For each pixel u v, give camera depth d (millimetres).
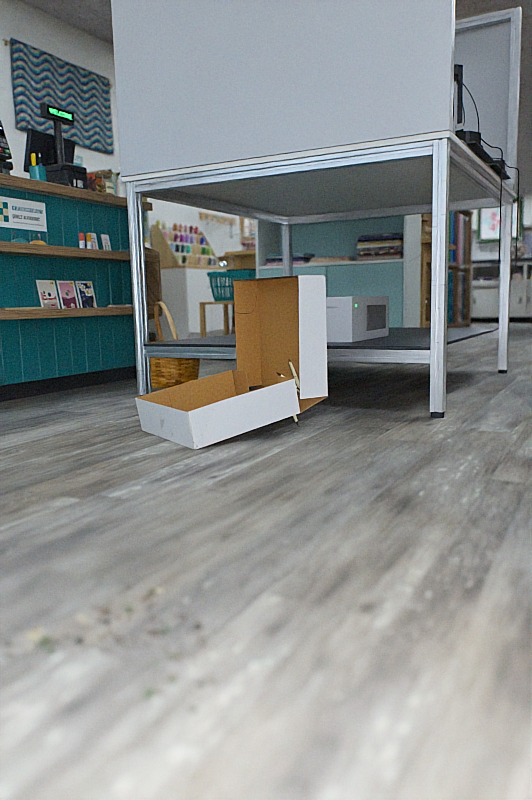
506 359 3297
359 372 3526
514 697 639
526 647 729
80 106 5866
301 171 2231
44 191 2764
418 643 743
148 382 2701
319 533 1102
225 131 2321
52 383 2990
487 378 3133
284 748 574
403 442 1783
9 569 982
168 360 3019
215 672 694
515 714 613
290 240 3788
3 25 5124
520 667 690
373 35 2033
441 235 2038
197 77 2343
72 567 983
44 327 2869
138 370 2683
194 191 2829
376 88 2052
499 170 2735
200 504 1277
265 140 2254
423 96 1989
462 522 1138
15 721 620
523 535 1070
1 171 2762
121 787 532
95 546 1067
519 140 10383
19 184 2644
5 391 2759
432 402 2128
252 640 758
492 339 5968
